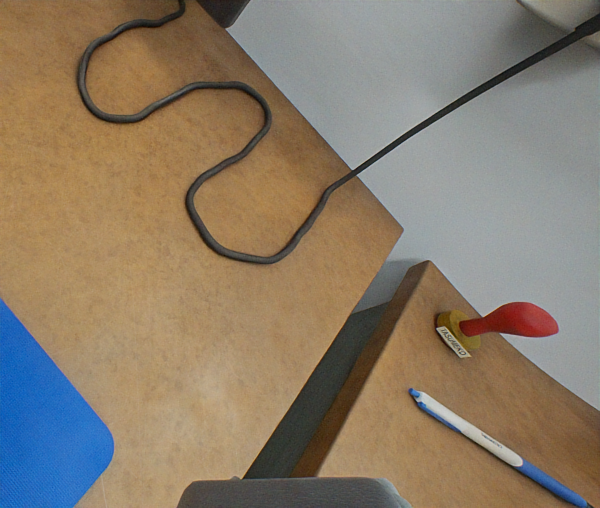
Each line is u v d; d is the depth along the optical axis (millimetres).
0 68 324
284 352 313
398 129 420
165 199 333
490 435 363
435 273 443
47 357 237
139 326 274
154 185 335
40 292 257
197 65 434
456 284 451
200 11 484
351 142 459
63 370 242
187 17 467
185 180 352
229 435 266
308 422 380
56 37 365
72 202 296
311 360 320
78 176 308
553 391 424
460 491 322
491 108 364
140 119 358
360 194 450
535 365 435
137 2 440
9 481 204
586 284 389
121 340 264
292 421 401
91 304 267
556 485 348
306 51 446
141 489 230
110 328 265
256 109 442
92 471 221
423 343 384
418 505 301
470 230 418
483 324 375
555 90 342
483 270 427
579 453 392
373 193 468
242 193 374
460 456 338
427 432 336
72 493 212
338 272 379
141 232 309
